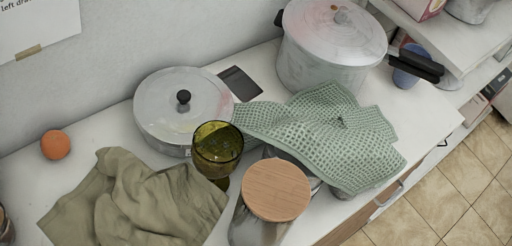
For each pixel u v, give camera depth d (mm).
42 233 691
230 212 793
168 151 826
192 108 841
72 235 700
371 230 1777
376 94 1052
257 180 615
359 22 931
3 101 668
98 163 781
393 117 1015
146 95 839
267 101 936
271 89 997
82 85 786
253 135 704
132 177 752
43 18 602
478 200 1972
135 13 740
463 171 2070
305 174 702
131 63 836
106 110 880
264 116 912
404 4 1145
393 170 732
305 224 804
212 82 891
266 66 1039
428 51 1116
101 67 786
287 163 642
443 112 1062
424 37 1103
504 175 2109
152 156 835
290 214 591
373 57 882
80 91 795
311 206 830
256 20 1001
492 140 2256
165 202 749
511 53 1879
